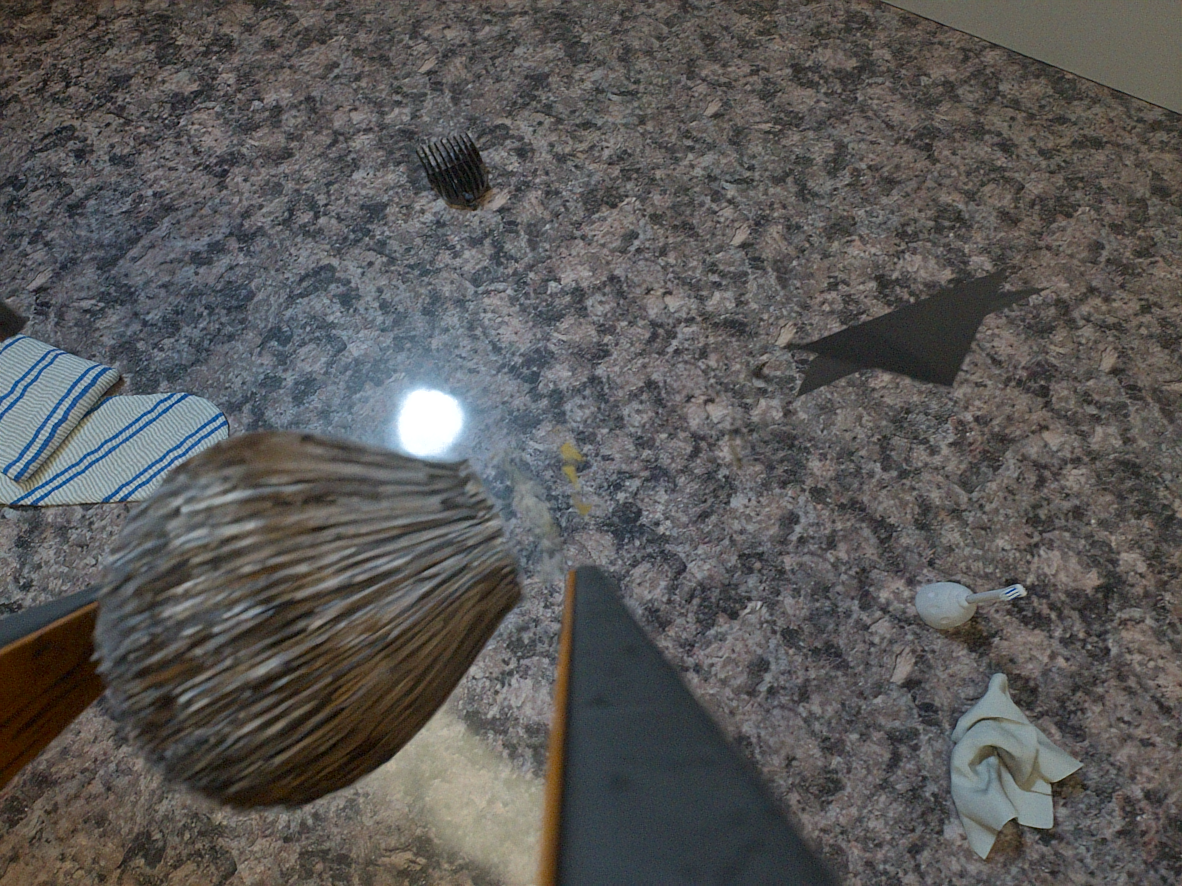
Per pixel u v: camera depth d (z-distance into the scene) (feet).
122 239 1.644
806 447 1.416
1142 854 1.128
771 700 1.227
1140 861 1.125
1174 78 1.707
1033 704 1.219
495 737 1.208
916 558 1.324
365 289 1.581
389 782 1.182
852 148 1.732
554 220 1.653
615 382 1.480
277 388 1.483
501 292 1.573
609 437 1.429
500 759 1.194
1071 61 1.802
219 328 1.544
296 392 1.478
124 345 1.529
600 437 1.430
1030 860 1.127
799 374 1.482
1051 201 1.659
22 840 1.154
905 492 1.376
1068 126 1.753
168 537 0.244
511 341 1.522
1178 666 1.242
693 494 1.379
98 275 1.604
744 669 1.248
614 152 1.735
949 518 1.354
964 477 1.387
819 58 1.858
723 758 0.166
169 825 1.160
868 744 1.197
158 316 1.558
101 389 1.448
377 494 0.274
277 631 0.232
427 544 0.274
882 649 1.259
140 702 0.236
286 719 0.234
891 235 1.624
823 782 1.175
